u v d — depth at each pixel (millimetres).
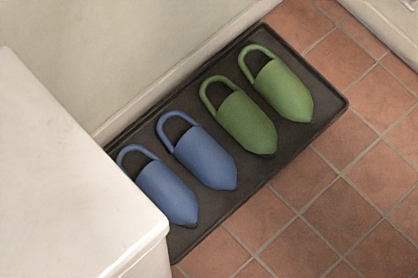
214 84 2379
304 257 2246
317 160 2363
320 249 2261
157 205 2181
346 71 2488
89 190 1369
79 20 1764
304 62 2454
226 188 2254
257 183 2305
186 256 2201
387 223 2317
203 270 2192
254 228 2259
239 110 2280
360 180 2357
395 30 2320
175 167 2290
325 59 2494
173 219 2187
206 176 2231
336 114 2421
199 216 2244
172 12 2080
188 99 2376
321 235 2279
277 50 2477
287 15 2536
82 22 1780
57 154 1386
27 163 1371
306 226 2282
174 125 2313
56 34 1730
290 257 2241
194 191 2270
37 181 1362
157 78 2287
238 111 2280
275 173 2307
